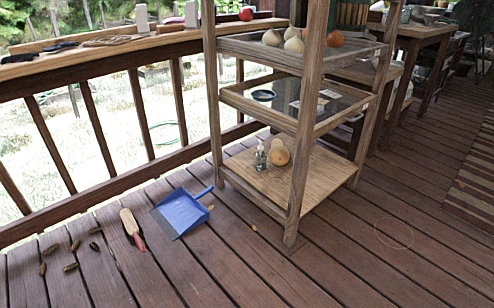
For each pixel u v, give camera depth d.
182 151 1.422
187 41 1.162
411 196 1.343
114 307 0.867
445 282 0.921
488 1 2.650
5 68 0.684
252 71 6.176
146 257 1.055
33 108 0.880
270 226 1.205
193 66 6.422
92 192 1.147
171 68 1.229
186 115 4.186
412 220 1.200
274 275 0.992
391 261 1.018
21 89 0.801
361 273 0.983
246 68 6.256
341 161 1.345
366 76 1.175
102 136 1.116
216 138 1.248
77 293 0.902
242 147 1.769
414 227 1.169
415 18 1.625
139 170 1.281
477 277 0.926
